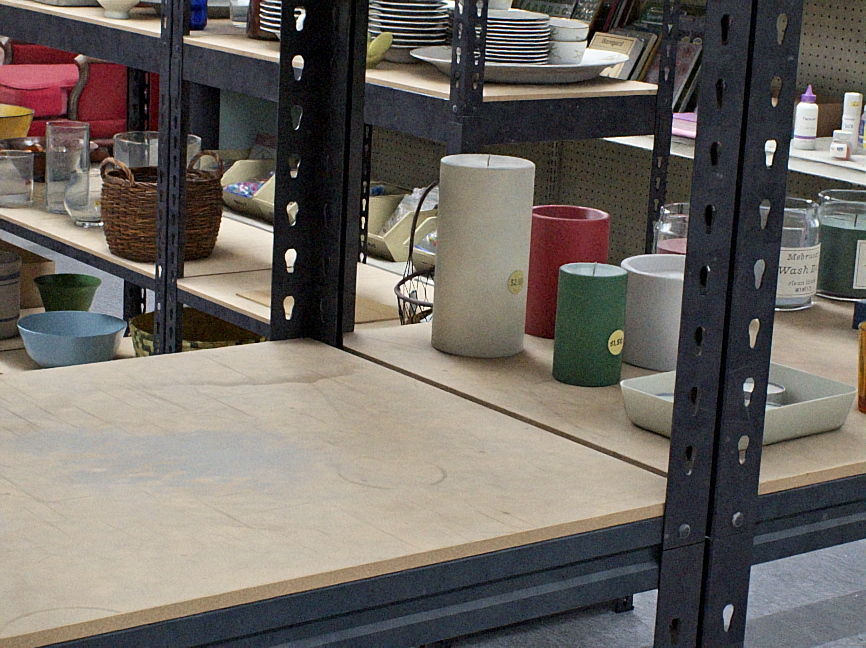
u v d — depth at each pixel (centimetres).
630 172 580.2
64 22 429.6
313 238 162.7
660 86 349.0
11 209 469.0
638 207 579.0
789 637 363.7
